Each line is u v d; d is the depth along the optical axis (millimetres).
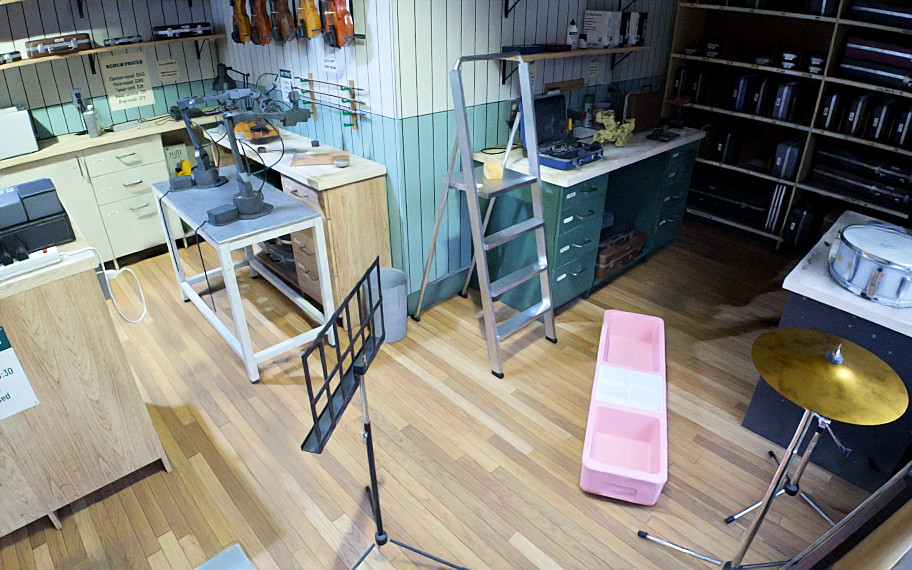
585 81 3405
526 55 2639
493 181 2391
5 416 1494
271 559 1708
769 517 1855
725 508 1899
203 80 3747
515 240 2906
